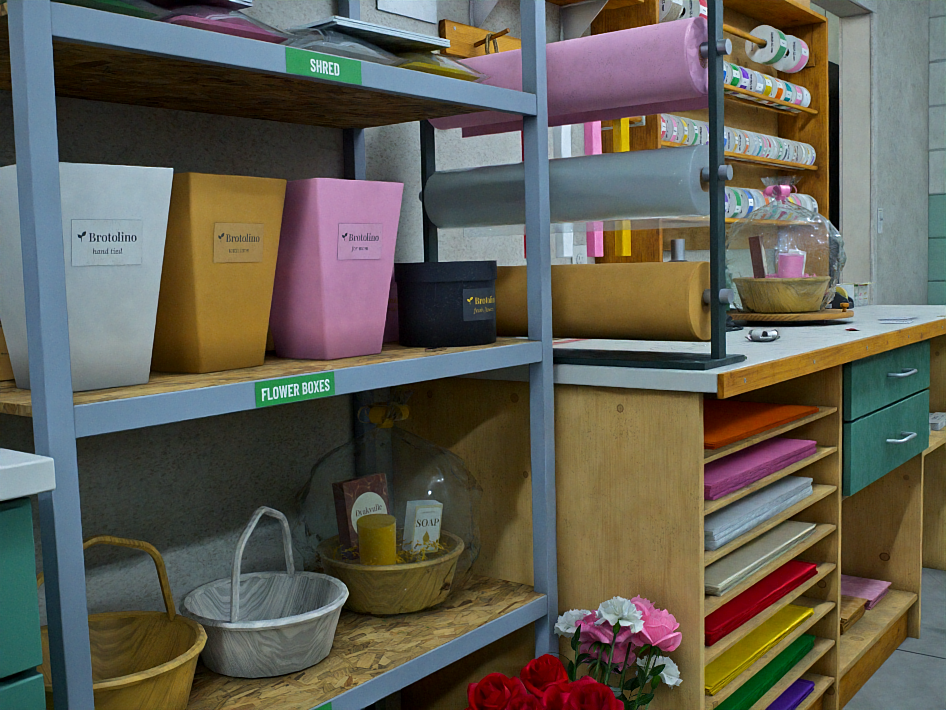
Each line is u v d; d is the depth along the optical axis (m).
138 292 1.167
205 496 1.704
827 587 2.220
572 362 1.766
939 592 3.143
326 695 1.335
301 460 1.872
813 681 2.211
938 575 3.308
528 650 1.880
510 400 1.855
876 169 4.489
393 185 1.476
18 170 0.992
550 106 1.802
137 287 1.165
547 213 1.678
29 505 0.905
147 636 1.387
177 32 1.104
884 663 2.613
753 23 3.380
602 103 1.748
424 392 1.982
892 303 4.801
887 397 2.386
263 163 1.778
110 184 1.120
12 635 0.895
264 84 1.423
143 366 1.187
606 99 1.734
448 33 2.131
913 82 4.979
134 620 1.394
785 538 2.046
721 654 1.742
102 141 1.531
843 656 2.342
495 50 2.187
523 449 1.847
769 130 3.514
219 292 1.295
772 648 1.962
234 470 1.750
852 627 2.523
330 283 1.411
